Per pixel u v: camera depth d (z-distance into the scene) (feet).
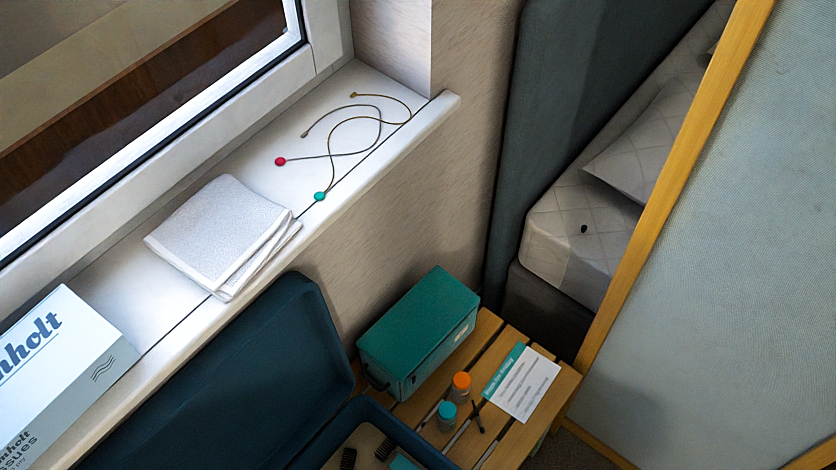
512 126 4.226
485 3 3.384
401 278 4.525
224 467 3.454
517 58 3.813
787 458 3.744
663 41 5.823
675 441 4.465
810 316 2.924
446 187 4.297
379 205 3.657
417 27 3.149
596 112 5.261
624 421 4.758
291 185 3.141
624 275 3.578
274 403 3.562
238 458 3.522
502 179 4.682
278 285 3.137
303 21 3.110
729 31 2.268
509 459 4.185
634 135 4.982
